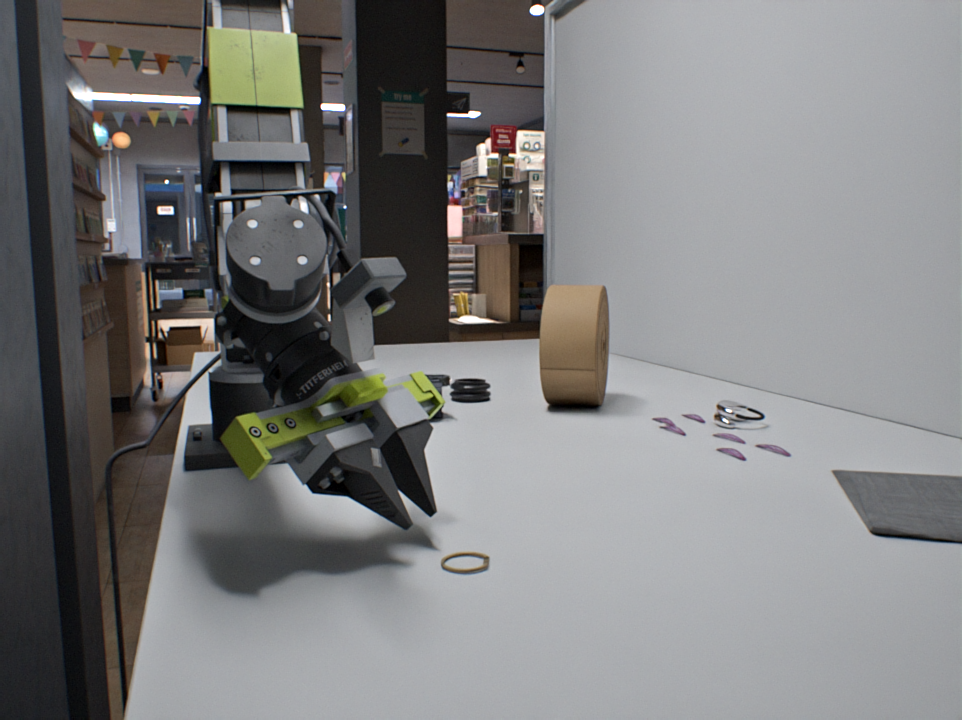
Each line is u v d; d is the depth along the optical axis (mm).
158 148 12073
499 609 445
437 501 641
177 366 5046
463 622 429
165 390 5487
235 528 578
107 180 11904
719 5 1212
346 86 4100
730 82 1197
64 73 954
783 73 1085
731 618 431
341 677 373
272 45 644
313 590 471
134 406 4903
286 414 500
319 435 505
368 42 3821
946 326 859
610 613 439
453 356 1563
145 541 2569
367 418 555
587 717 339
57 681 815
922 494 636
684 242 1336
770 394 1123
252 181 598
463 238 4756
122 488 3161
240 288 509
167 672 377
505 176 4213
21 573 695
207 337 9092
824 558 515
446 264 4079
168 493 664
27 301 771
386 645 404
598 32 1590
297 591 469
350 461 496
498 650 398
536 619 432
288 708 347
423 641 408
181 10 6799
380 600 457
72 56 8243
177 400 808
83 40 7151
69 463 876
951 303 851
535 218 4256
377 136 3890
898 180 910
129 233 12091
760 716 339
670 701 351
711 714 341
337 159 12936
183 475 719
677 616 434
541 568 503
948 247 852
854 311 984
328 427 517
